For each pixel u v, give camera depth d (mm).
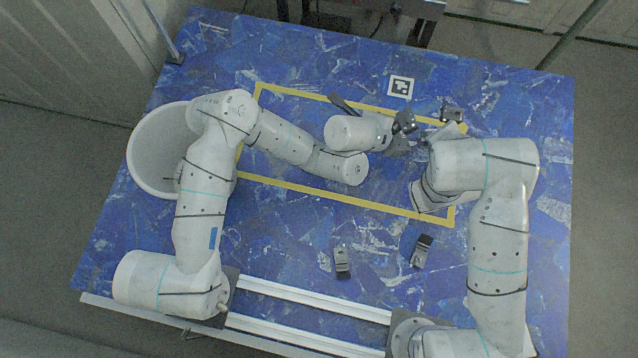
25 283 1976
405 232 1304
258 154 1403
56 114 2291
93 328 1902
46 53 1625
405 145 1225
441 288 1244
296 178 1371
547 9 2284
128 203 1348
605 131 2217
